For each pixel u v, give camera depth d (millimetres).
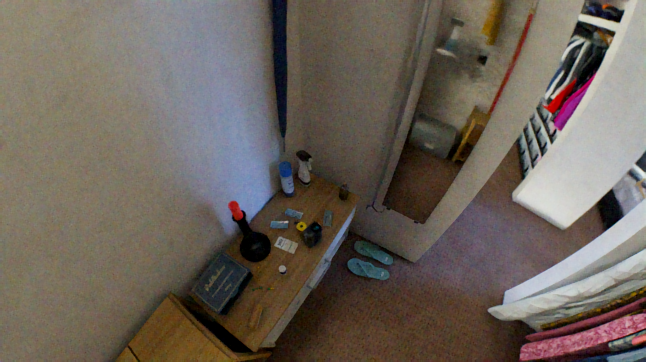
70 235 308
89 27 202
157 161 472
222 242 857
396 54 575
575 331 489
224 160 687
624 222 370
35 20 111
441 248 1344
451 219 891
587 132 828
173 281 671
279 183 1072
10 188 168
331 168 1123
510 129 510
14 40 96
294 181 1113
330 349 999
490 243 1341
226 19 441
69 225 303
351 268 1269
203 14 384
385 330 1051
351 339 1030
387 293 1183
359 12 535
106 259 411
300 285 798
